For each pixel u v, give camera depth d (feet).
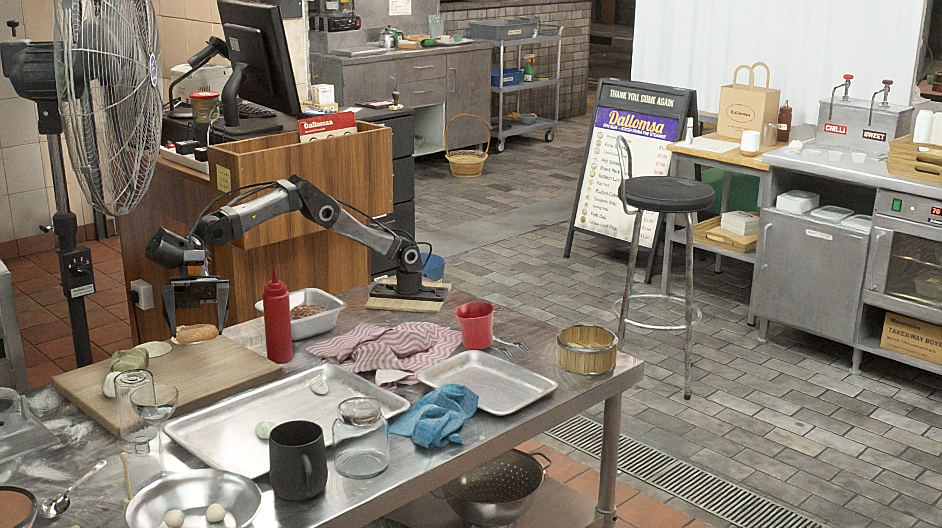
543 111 28.359
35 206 16.844
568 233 16.998
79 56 7.455
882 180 11.636
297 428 5.270
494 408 6.130
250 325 7.343
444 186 21.622
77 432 5.775
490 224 18.921
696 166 16.095
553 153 24.757
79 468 5.394
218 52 10.489
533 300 15.188
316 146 9.339
